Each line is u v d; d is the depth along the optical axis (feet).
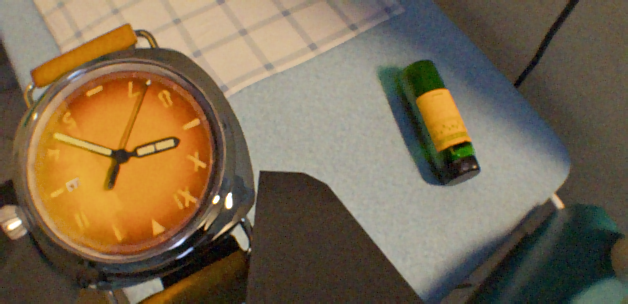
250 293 0.216
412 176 1.120
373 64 1.249
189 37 1.217
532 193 1.139
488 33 1.381
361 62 1.247
